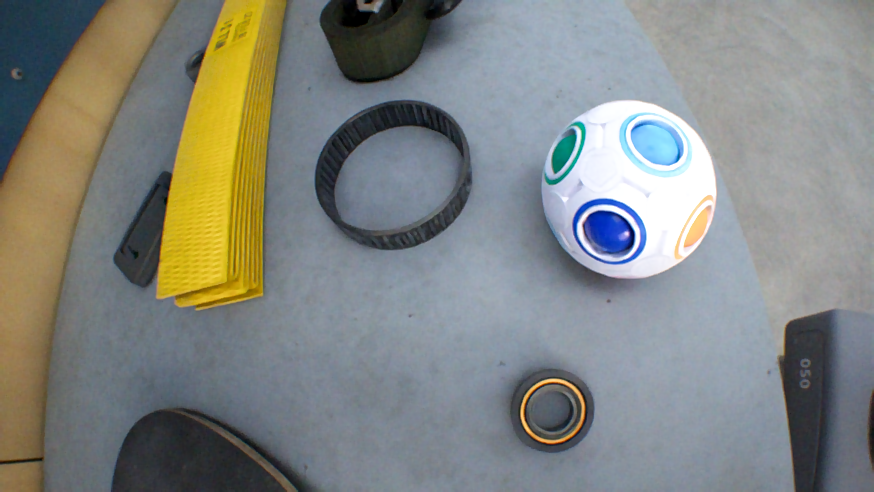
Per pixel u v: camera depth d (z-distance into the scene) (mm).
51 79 206
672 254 104
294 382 158
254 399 158
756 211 978
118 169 248
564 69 196
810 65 1135
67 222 239
